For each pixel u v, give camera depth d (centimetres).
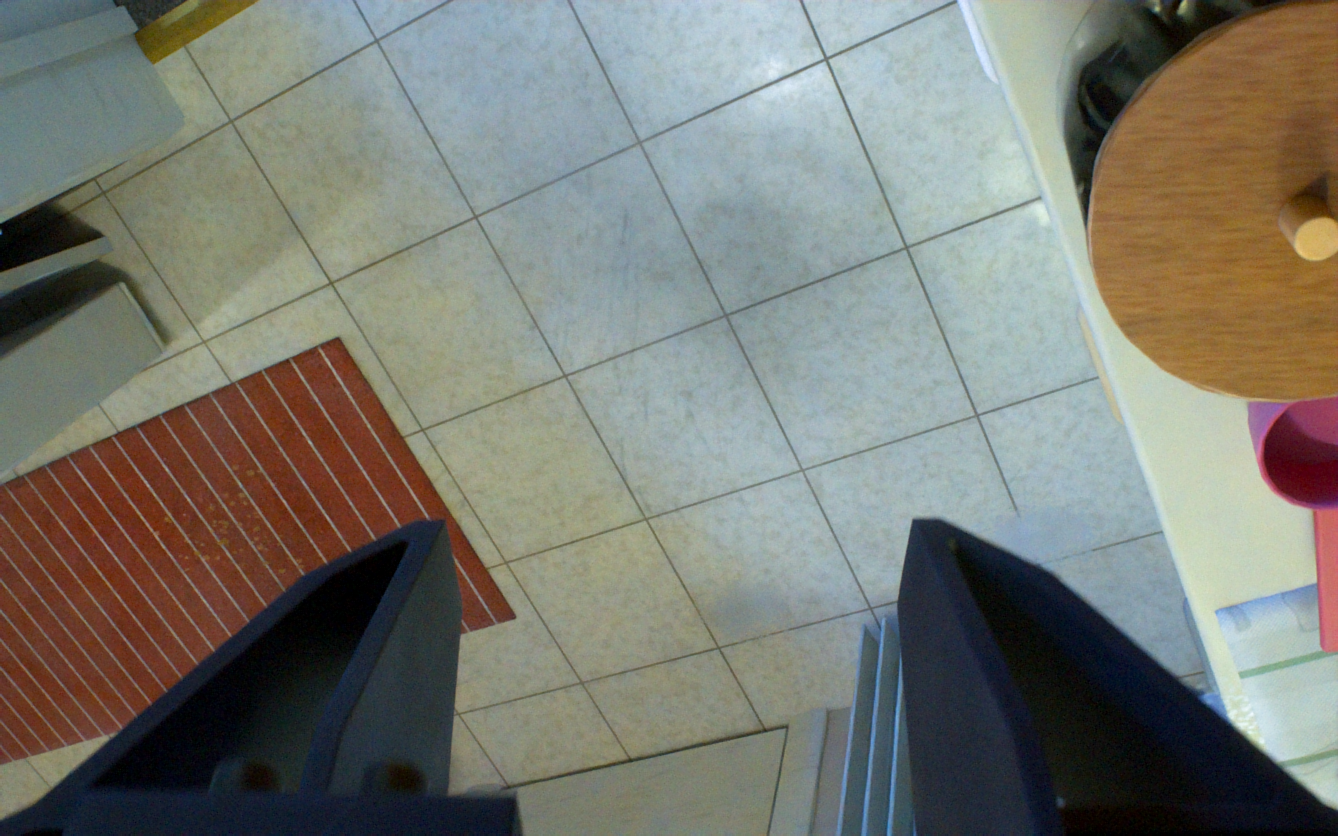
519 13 129.3
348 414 159.9
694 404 148.7
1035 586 10.9
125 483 174.8
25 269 141.7
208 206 149.4
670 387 148.2
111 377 148.5
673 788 169.8
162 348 157.9
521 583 168.8
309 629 11.0
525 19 129.5
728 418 148.6
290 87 139.2
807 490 151.3
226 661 10.3
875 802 130.2
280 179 145.4
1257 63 23.9
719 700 171.7
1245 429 40.4
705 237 137.5
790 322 140.5
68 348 143.6
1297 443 39.9
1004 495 145.7
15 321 165.1
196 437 167.6
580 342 147.8
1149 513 142.7
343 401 159.1
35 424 136.3
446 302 149.0
